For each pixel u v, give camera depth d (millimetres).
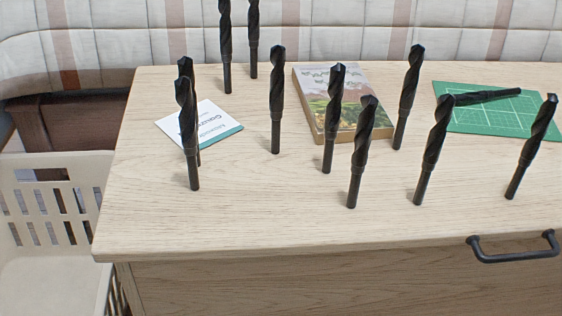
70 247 1038
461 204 581
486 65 834
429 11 829
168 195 576
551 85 796
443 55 880
